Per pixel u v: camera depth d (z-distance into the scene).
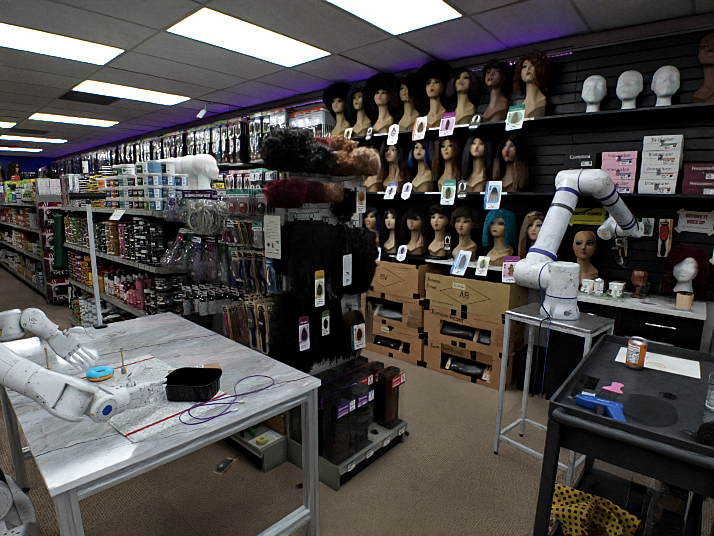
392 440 2.461
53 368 1.636
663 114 2.588
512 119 3.044
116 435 1.185
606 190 2.232
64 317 5.009
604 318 2.136
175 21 2.764
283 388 1.520
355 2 2.509
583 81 2.968
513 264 3.170
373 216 4.133
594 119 2.850
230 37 3.077
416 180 3.772
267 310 2.292
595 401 1.263
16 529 1.297
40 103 5.097
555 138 3.141
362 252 2.376
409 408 2.961
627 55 2.755
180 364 1.718
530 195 3.322
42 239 5.422
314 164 2.000
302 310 2.113
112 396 1.081
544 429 2.465
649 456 1.119
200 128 6.091
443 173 3.615
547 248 2.256
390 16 2.702
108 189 3.313
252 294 2.583
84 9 2.532
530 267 2.251
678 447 1.029
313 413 1.610
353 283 2.424
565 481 2.165
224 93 4.779
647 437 1.076
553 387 2.984
